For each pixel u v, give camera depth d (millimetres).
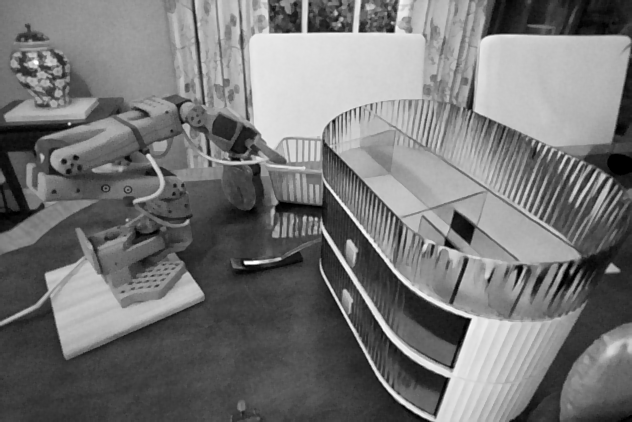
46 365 384
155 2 1625
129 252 437
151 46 1711
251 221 616
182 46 1614
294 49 929
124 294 435
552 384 379
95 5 1589
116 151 364
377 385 374
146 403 353
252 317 445
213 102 1768
